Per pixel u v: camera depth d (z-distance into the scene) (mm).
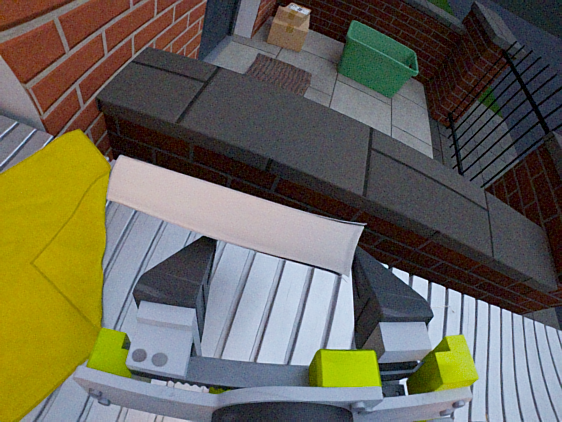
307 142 718
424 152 1944
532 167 1038
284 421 80
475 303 530
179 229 431
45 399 277
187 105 673
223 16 1694
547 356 515
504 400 439
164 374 96
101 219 389
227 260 431
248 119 702
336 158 720
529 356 501
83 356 312
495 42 1510
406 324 120
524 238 836
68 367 299
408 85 2344
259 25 2053
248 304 411
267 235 145
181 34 919
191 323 109
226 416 87
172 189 144
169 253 411
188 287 118
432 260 875
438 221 728
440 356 107
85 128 635
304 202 803
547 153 974
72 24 435
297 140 712
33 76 404
